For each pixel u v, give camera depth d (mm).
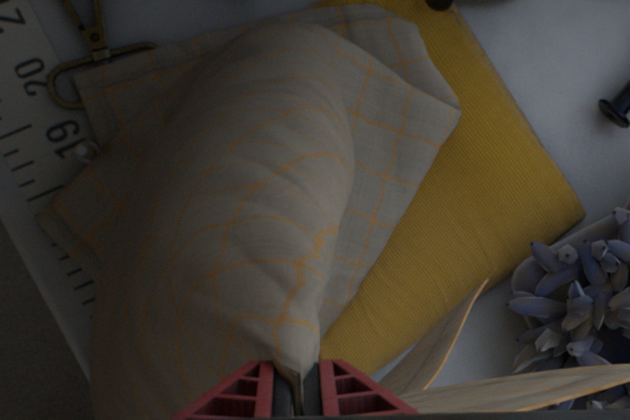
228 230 213
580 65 555
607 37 556
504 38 544
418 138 519
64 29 500
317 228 216
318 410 145
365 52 511
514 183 540
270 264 190
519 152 541
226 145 278
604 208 567
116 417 363
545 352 537
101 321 325
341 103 412
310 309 172
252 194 229
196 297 202
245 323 173
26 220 507
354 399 145
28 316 1354
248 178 241
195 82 422
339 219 265
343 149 333
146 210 278
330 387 149
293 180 242
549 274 531
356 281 524
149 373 262
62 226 500
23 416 1368
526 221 545
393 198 522
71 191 498
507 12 543
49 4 497
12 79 497
